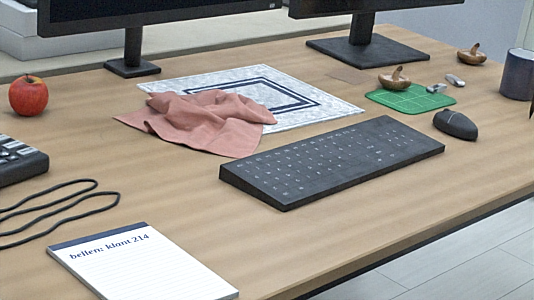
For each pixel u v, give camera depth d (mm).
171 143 1555
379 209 1437
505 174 1638
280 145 1614
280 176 1451
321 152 1557
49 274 1139
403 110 1859
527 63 1991
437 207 1473
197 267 1188
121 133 1564
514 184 1603
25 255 1171
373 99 1894
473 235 3101
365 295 2654
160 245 1225
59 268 1155
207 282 1158
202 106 1651
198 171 1470
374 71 2079
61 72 1827
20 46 1802
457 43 4007
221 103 1672
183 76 1868
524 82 2010
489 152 1724
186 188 1409
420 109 1879
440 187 1546
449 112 1789
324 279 1248
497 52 3884
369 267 1404
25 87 1543
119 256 1185
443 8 4013
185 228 1294
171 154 1514
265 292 1171
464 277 2831
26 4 1801
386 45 2242
